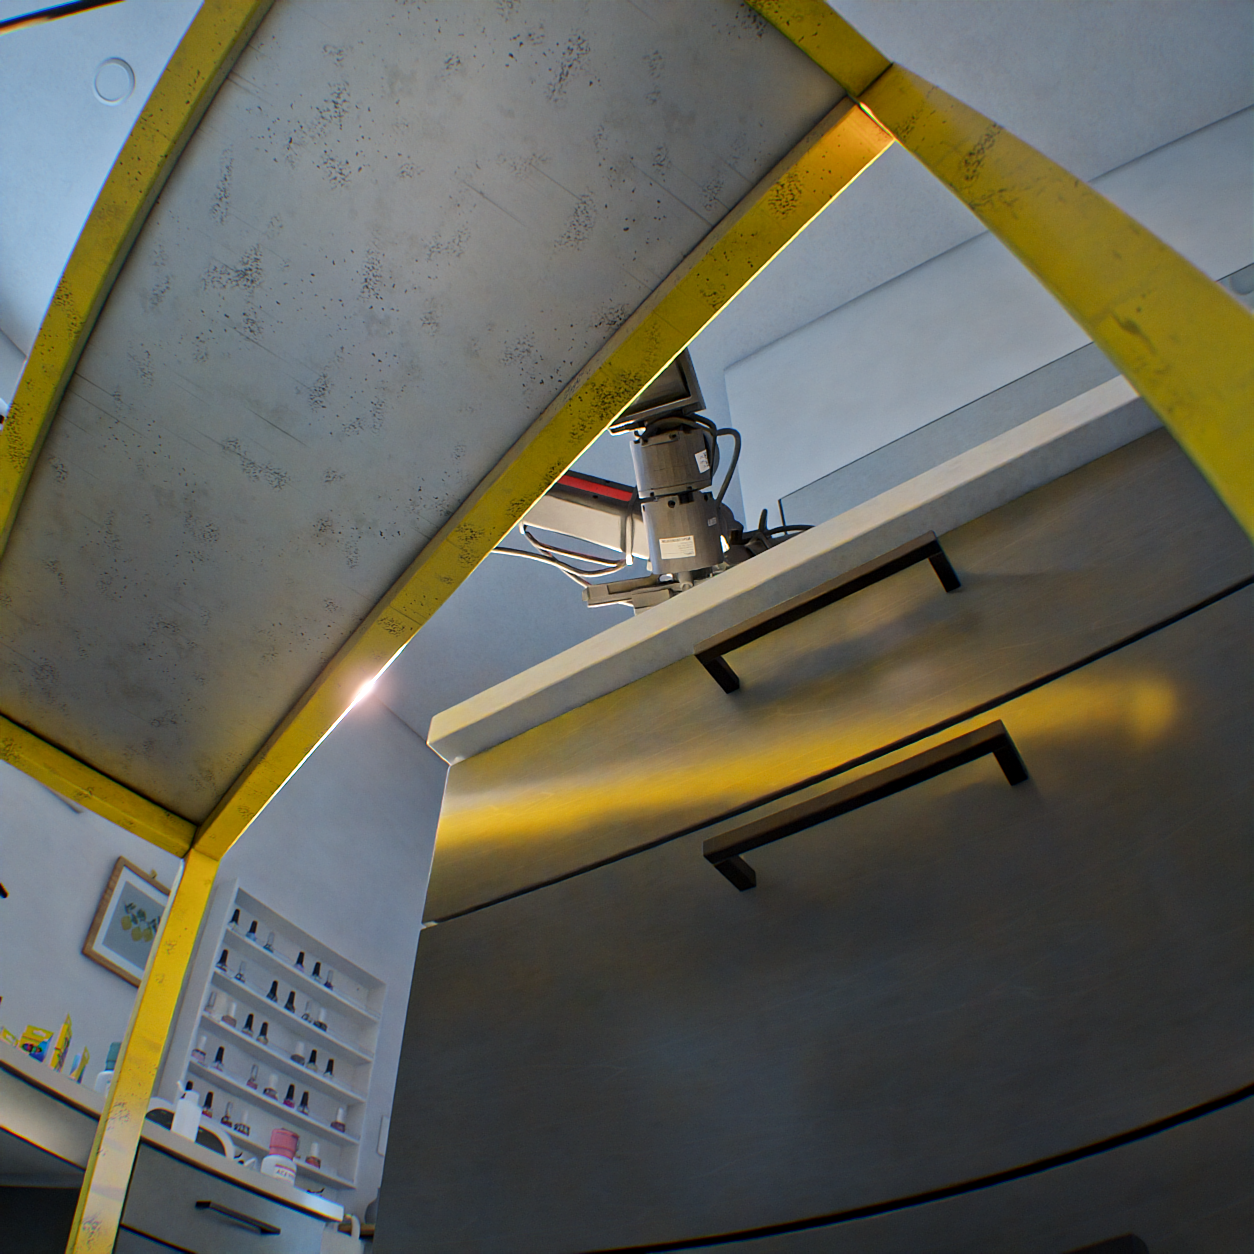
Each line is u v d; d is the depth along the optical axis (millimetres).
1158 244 194
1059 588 503
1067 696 455
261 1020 2193
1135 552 484
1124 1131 300
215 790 827
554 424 552
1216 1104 290
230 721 766
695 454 739
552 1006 518
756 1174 380
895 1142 355
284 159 473
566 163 479
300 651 712
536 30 430
